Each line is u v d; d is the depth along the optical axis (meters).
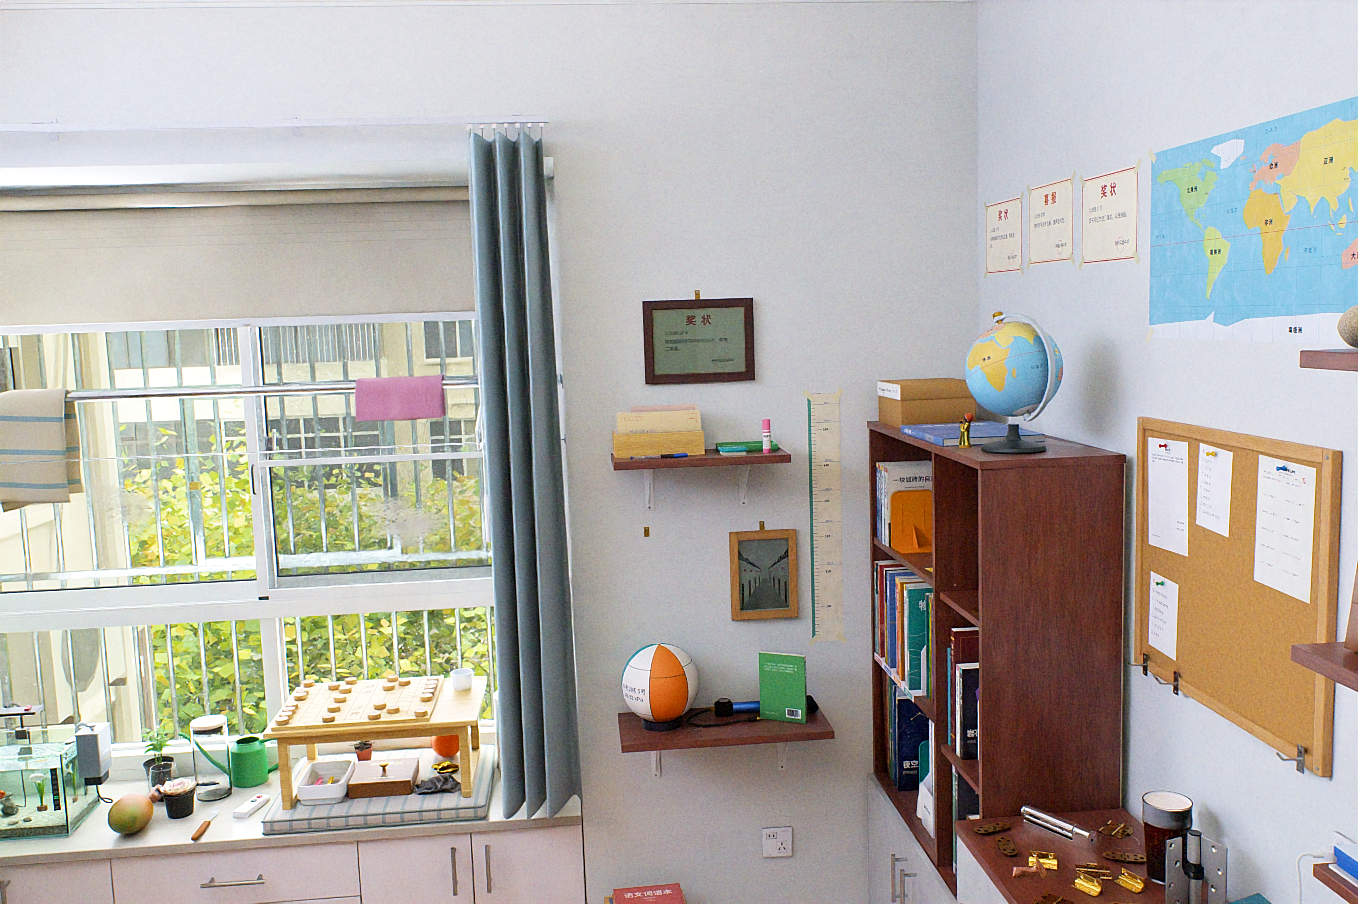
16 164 2.954
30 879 3.157
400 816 3.230
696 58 3.085
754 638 3.281
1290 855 1.893
